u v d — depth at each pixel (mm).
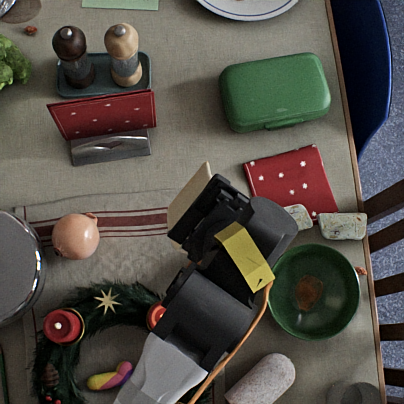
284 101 1093
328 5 1210
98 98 970
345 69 1320
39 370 980
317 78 1105
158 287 1078
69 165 1116
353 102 1278
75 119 1025
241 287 613
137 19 1182
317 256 1078
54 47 998
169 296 585
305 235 1111
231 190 727
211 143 1137
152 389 582
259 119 1086
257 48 1181
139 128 1125
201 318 570
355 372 1065
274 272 1052
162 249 1092
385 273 1854
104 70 1151
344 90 1173
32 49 1159
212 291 583
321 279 1088
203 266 663
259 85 1096
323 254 1070
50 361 992
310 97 1097
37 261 1011
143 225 1099
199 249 743
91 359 1046
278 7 1180
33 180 1107
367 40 1209
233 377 1054
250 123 1087
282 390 1003
